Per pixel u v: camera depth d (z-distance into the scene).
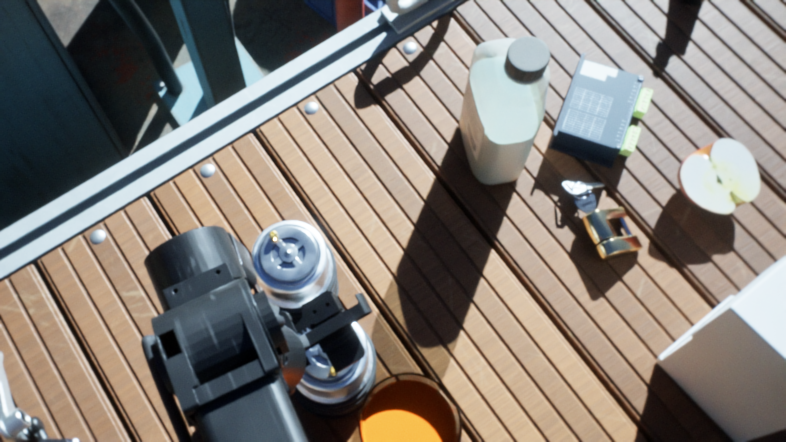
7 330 0.941
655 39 1.044
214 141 1.017
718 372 0.796
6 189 1.234
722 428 0.863
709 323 0.755
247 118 1.027
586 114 0.972
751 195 0.929
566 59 1.039
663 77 1.028
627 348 0.902
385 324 0.924
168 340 0.535
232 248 0.599
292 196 0.988
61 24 1.825
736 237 0.943
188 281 0.561
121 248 0.970
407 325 0.921
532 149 0.995
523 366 0.900
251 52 1.778
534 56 0.779
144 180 1.001
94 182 1.003
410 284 0.938
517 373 0.896
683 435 0.866
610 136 0.960
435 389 0.764
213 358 0.487
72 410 0.902
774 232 0.943
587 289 0.928
